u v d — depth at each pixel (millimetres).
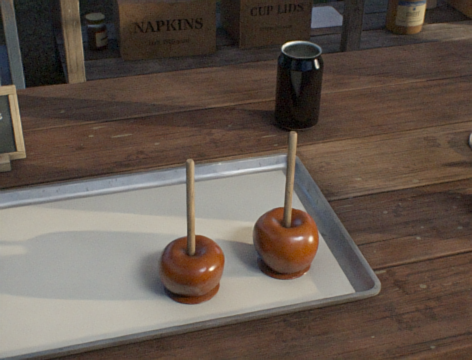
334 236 935
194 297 835
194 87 1257
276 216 867
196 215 965
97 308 825
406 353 790
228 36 3200
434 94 1258
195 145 1111
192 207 795
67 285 854
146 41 2965
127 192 1002
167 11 2919
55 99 1213
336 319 828
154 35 2959
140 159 1077
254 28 3073
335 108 1211
